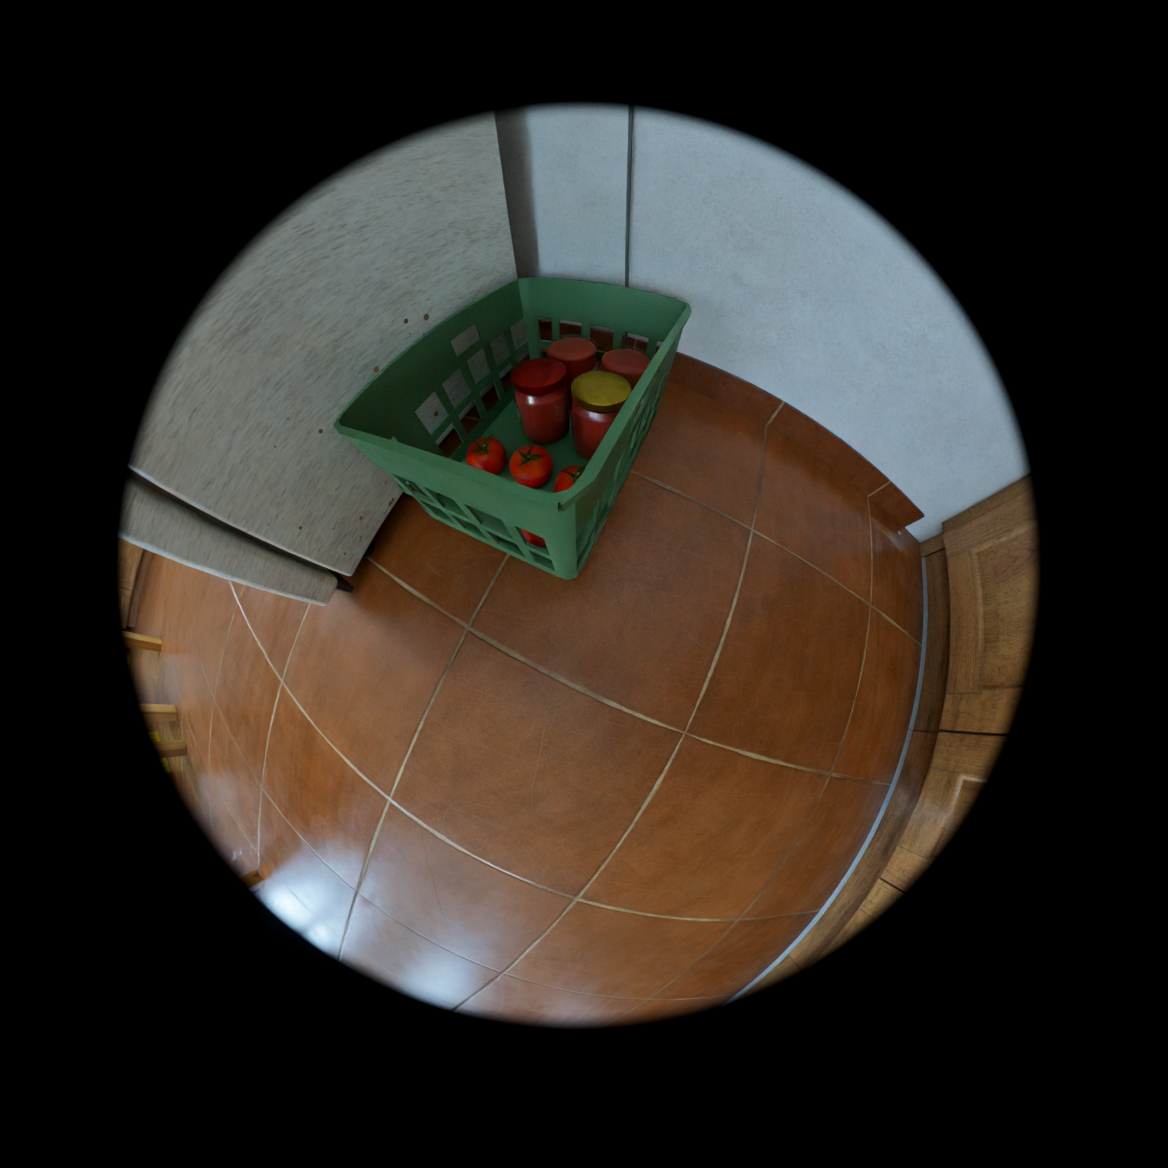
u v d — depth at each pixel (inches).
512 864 9.44
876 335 6.74
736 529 15.23
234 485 4.82
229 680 11.46
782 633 13.25
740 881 8.23
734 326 12.59
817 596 13.83
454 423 14.35
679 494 15.93
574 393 11.93
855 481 16.26
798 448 17.55
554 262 12.82
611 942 6.97
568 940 7.11
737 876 8.42
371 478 11.65
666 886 8.69
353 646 13.20
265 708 11.25
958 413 5.26
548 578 14.44
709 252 8.66
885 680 11.63
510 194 7.58
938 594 11.54
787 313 9.66
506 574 14.52
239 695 11.20
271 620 13.48
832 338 9.08
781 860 8.38
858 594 13.74
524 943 6.87
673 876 8.94
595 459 6.39
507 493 6.13
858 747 10.40
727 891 8.04
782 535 15.11
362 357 7.60
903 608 13.17
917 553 14.65
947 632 9.56
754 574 14.36
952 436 6.64
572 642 13.44
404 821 9.94
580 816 10.58
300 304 3.74
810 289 7.37
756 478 16.43
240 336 2.50
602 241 10.37
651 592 14.15
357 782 10.48
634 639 13.44
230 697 10.96
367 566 14.76
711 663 12.95
